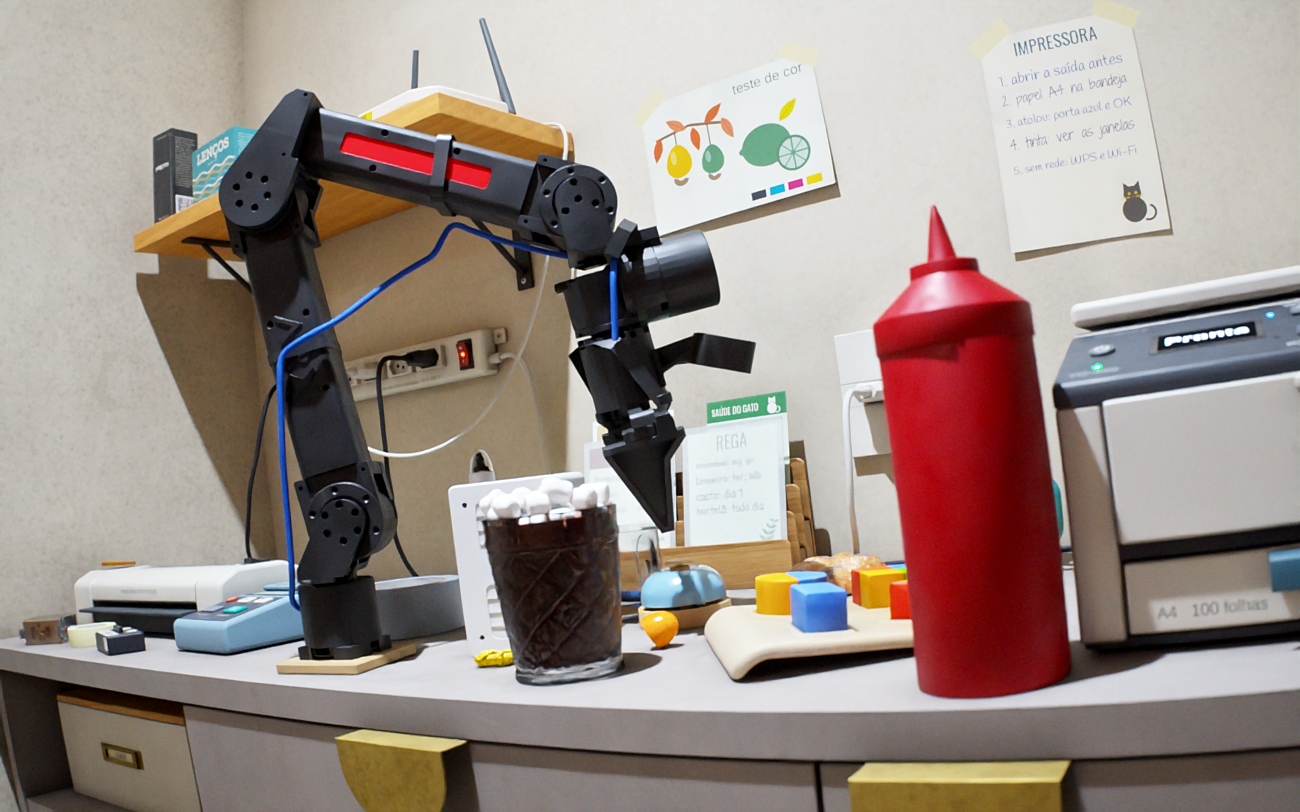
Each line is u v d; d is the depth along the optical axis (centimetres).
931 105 95.7
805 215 102.8
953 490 46.3
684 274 78.1
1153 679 42.9
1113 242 86.8
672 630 70.2
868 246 99.3
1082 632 49.0
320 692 67.3
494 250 124.2
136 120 135.3
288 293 76.3
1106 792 40.8
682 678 59.9
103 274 128.5
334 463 75.4
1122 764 40.5
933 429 46.8
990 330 46.2
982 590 45.6
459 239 127.3
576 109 117.8
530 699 58.6
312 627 74.1
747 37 106.1
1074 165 88.4
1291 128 78.0
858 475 99.9
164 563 130.5
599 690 59.2
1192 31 82.3
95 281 127.3
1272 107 78.8
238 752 73.4
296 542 144.7
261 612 88.6
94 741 102.4
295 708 68.9
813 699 50.6
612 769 54.6
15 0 118.8
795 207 103.4
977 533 45.8
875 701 48.3
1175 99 83.4
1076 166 88.3
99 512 123.3
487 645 74.7
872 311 99.1
